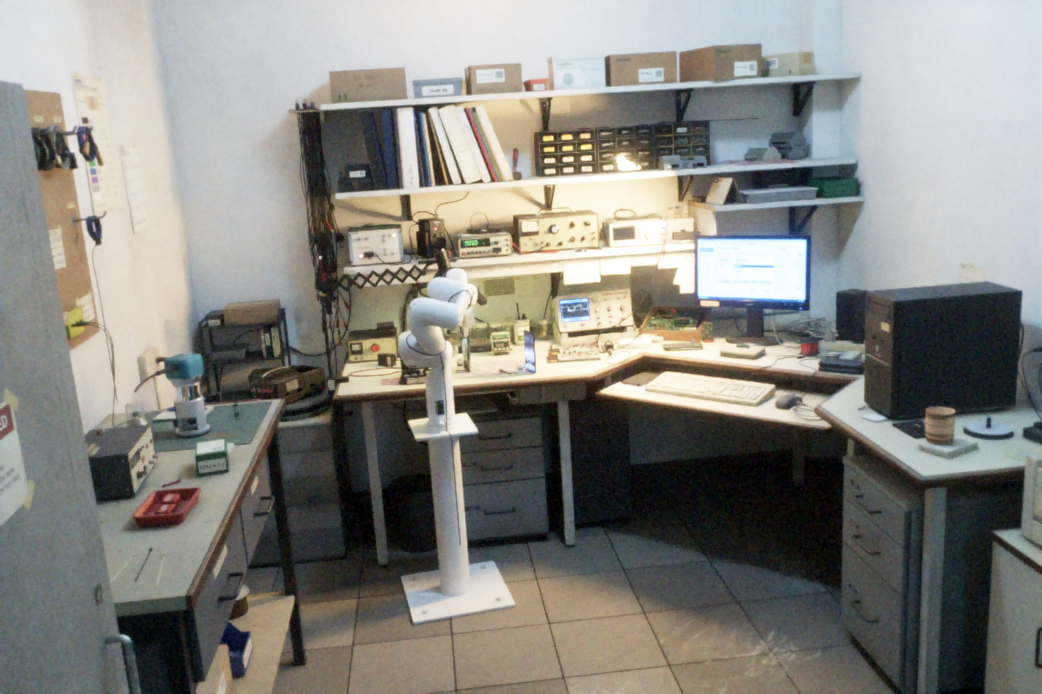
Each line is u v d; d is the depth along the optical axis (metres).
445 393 3.266
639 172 3.944
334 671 3.095
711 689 2.872
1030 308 2.947
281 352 4.037
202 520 2.067
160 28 3.911
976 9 3.095
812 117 4.135
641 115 4.199
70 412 1.441
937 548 2.571
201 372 2.648
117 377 3.060
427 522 3.889
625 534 3.972
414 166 3.825
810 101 4.141
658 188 4.280
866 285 4.033
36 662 1.253
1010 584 2.396
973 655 2.724
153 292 3.542
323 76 4.021
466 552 3.514
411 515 3.866
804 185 4.146
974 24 3.113
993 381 2.880
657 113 4.205
